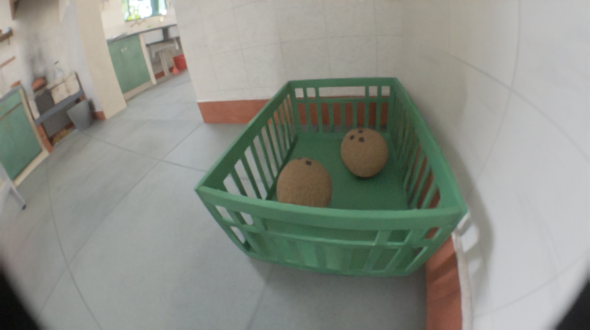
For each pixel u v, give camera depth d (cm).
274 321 17.6
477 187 14.5
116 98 142.8
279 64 62.4
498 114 11.9
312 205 30.5
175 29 275.1
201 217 37.6
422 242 15.0
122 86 187.6
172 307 17.3
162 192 45.2
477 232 12.2
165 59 313.1
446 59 23.3
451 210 12.2
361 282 22.0
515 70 8.9
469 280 9.9
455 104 21.6
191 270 25.3
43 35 72.7
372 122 62.5
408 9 37.7
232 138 68.5
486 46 12.8
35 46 63.7
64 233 22.1
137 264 23.7
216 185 23.3
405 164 35.2
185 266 25.9
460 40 18.2
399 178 38.5
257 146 61.8
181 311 17.1
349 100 51.3
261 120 36.5
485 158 13.9
